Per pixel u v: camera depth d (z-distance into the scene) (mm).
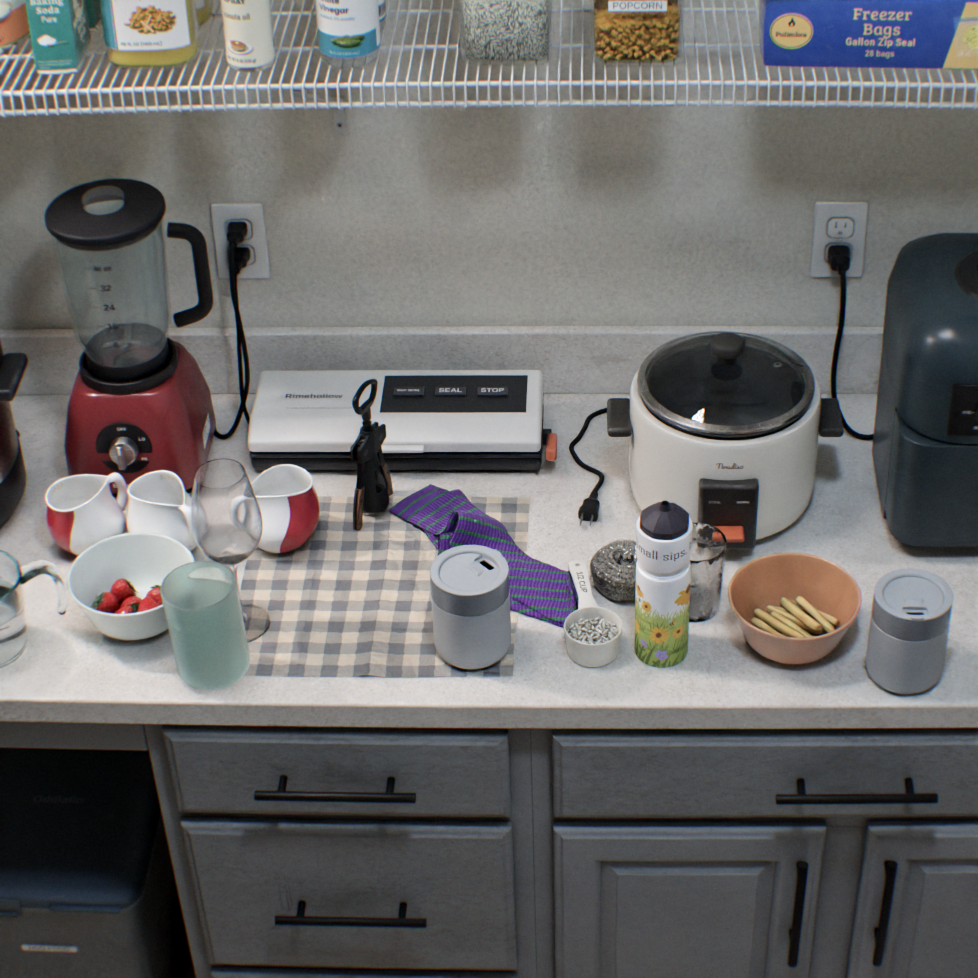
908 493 2412
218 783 2391
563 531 2540
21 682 2340
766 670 2328
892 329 2441
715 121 2537
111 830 2812
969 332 2300
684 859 2445
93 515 2471
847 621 2322
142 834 2800
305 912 2530
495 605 2283
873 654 2276
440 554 2317
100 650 2382
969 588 2432
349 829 2438
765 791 2368
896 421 2411
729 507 2431
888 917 2451
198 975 2652
